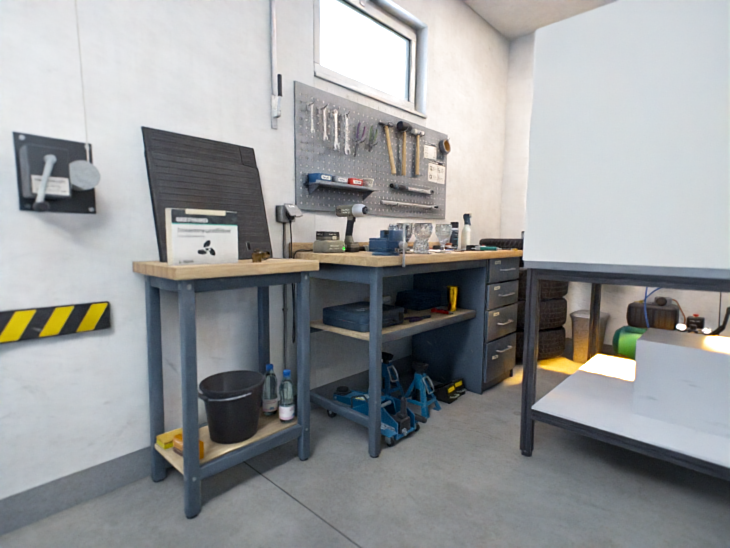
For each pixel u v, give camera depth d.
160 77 1.562
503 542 1.297
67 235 1.387
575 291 3.393
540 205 1.666
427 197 2.879
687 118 1.345
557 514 1.432
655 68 1.392
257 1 1.833
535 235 1.687
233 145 1.772
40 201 1.153
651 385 1.658
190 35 1.632
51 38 1.326
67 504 1.450
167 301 1.637
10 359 1.307
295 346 2.128
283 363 2.079
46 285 1.357
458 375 2.587
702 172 1.328
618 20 1.454
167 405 1.669
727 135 1.285
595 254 1.544
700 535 1.356
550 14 3.219
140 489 1.553
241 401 1.543
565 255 1.615
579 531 1.354
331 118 2.176
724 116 1.287
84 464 1.476
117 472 1.556
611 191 1.497
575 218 1.582
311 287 2.177
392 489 1.553
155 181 1.506
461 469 1.691
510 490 1.558
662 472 1.705
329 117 2.165
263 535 1.316
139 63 1.508
